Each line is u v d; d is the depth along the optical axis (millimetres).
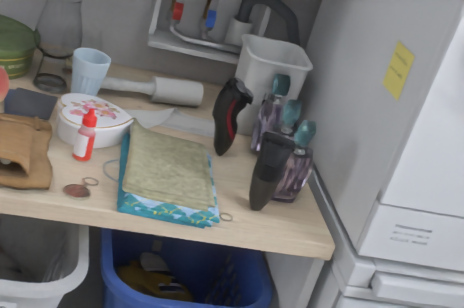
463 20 1224
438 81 1266
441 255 1433
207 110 1781
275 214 1481
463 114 1301
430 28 1299
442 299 1443
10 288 1429
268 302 1590
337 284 1467
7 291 1431
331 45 1687
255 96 1680
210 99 1836
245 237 1408
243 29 1812
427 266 1473
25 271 1871
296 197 1557
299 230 1456
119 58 1863
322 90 1692
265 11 1807
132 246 1925
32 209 1321
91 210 1338
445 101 1285
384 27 1460
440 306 1451
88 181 1405
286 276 1597
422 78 1294
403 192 1356
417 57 1322
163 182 1419
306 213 1515
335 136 1585
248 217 1446
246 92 1550
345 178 1508
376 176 1388
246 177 1570
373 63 1477
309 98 1756
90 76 1595
